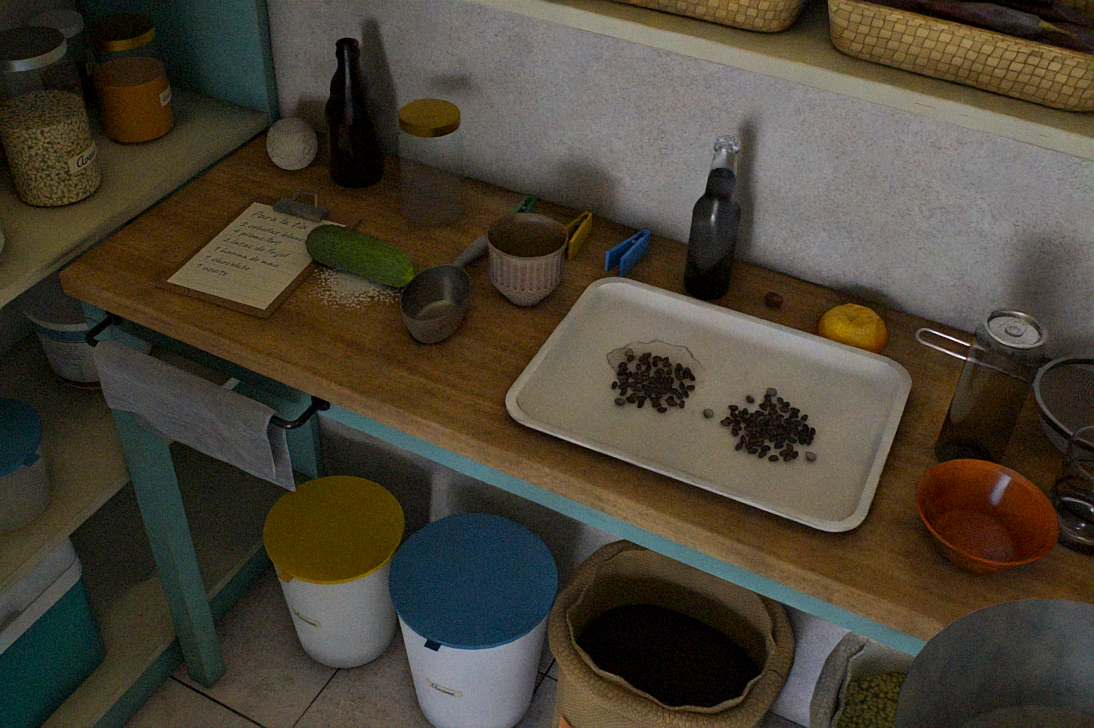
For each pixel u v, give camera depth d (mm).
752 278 1377
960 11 927
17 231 1371
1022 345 1017
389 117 1547
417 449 1235
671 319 1305
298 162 1529
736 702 1455
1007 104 905
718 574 1120
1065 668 812
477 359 1244
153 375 1290
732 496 1070
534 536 1786
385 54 1488
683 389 1208
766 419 1180
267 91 1594
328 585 1756
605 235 1438
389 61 1492
